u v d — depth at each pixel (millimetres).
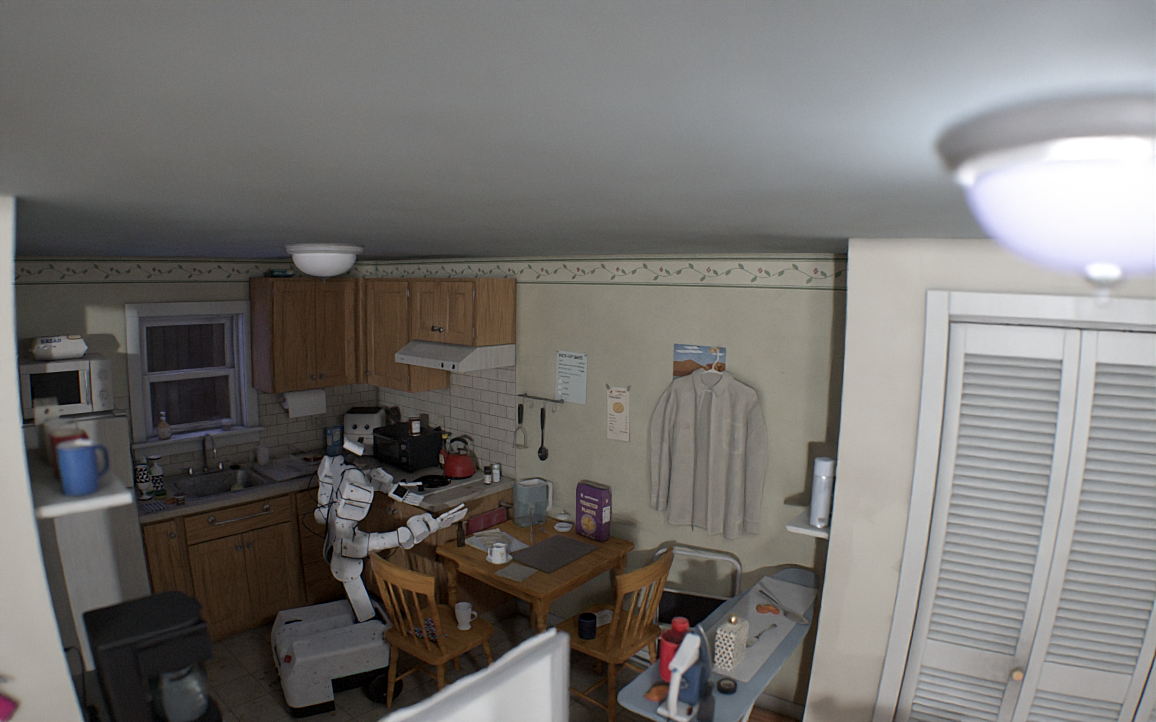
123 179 792
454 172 863
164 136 570
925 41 335
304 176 863
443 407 4161
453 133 630
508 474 3813
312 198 1100
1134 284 1306
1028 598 1497
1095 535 1398
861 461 1794
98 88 398
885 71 396
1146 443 1320
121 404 3156
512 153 735
